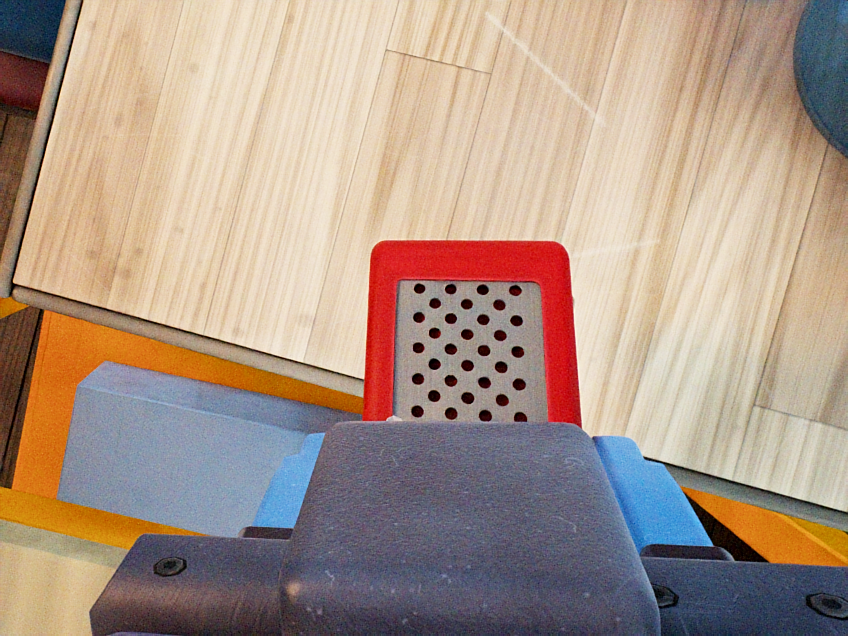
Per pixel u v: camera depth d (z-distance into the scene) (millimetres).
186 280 253
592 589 66
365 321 247
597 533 73
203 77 252
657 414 238
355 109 247
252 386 803
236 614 101
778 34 234
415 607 69
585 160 240
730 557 110
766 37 234
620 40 239
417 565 71
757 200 235
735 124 235
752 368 235
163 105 254
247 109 251
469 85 243
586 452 89
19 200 259
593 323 240
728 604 93
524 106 242
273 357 251
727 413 236
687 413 237
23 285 259
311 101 249
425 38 245
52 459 826
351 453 94
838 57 232
